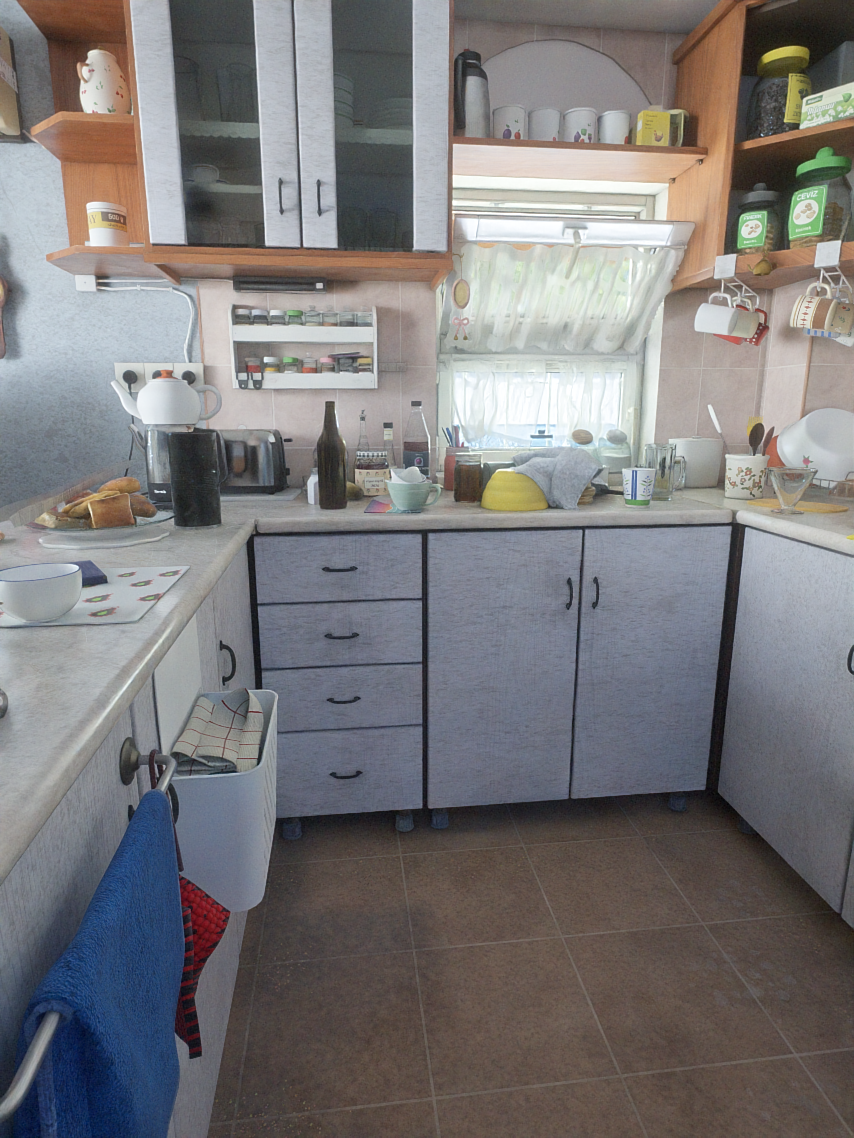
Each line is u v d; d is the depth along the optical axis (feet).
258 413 7.019
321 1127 3.697
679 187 6.766
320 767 5.850
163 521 5.128
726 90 5.915
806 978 4.663
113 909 1.598
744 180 6.768
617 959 4.826
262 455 6.330
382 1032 4.261
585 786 6.203
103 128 5.547
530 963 4.792
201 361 6.838
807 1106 3.805
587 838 6.192
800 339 6.949
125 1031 1.569
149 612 2.809
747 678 5.797
